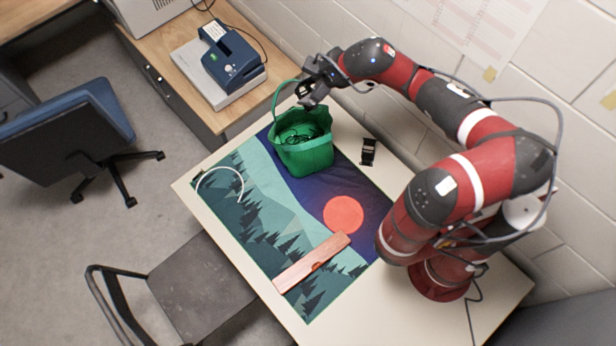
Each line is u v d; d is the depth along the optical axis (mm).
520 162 656
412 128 1346
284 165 1511
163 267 1649
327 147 1426
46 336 1966
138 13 1695
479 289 1198
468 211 671
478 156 669
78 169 1749
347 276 1340
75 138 1599
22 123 1427
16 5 1865
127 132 1906
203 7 1873
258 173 1499
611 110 765
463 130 791
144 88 2565
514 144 675
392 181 1480
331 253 1339
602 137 816
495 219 835
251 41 1786
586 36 714
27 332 1974
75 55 2682
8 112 2148
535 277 1340
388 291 1319
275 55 1752
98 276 2082
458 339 1257
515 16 795
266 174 1496
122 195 2265
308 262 1328
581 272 1139
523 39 813
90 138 1649
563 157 927
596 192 917
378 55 911
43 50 2703
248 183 1482
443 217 676
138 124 2456
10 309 2020
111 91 2010
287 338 1949
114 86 2574
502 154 666
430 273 1239
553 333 1132
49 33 2712
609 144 814
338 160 1517
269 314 1995
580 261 1112
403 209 764
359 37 1251
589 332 974
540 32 777
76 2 1899
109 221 2203
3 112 2129
